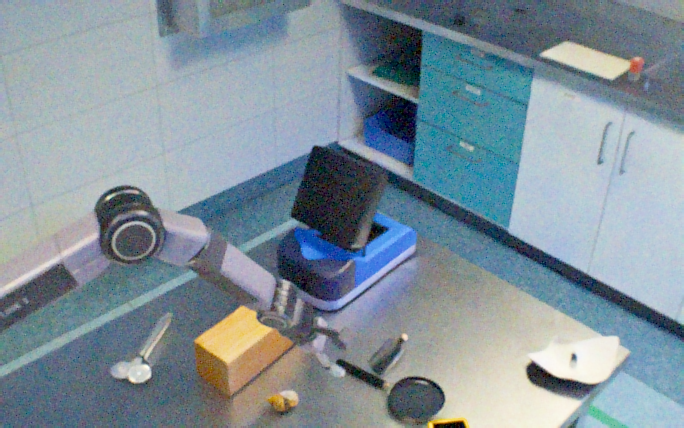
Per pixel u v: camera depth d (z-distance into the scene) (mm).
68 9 2546
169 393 1375
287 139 3619
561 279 3157
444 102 3239
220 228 3416
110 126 2876
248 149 3462
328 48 3563
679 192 2583
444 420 1303
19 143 2621
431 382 1396
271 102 3444
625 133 2658
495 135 3104
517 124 3000
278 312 1120
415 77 3547
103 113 2829
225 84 3206
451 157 3330
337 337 1154
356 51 3686
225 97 3236
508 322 1563
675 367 2718
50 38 2543
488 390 1401
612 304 3023
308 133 3708
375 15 3675
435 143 3369
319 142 3793
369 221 1545
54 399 1349
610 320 2940
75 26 2594
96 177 2924
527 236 3179
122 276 3107
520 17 3207
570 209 2964
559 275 3180
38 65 2552
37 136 2663
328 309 1576
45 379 1390
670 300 2769
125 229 930
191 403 1357
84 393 1365
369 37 3711
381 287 1652
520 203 3141
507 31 3048
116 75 2802
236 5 2988
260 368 1422
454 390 1400
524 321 1566
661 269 2751
